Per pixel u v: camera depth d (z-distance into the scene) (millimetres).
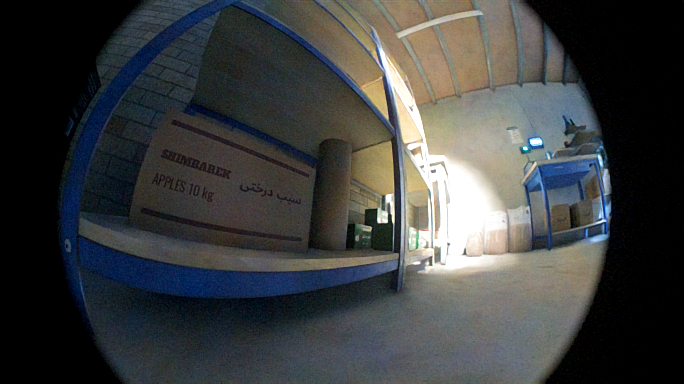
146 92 225
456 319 192
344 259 258
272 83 361
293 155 732
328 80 355
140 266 64
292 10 340
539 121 808
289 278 179
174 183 143
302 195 305
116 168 183
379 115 447
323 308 291
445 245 924
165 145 131
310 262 207
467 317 186
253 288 145
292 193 288
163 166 131
